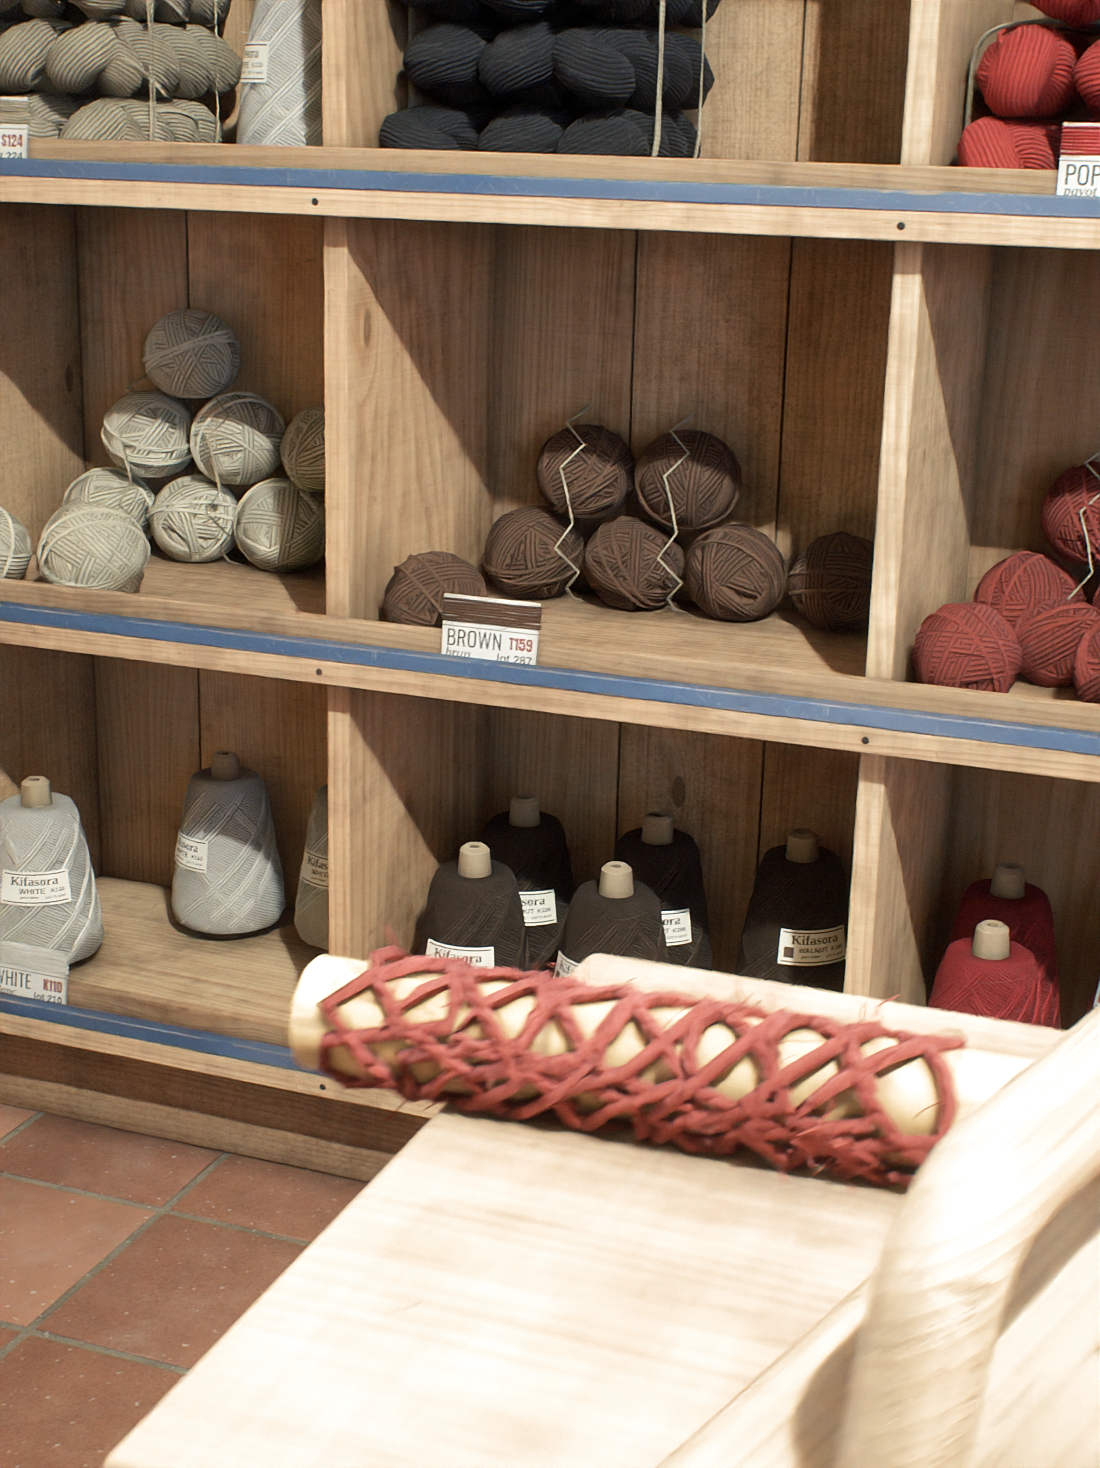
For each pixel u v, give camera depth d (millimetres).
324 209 1722
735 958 2180
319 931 2195
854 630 1972
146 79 1942
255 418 2129
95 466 2302
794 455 2018
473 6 1760
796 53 1919
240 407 2128
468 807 2181
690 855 2063
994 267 1906
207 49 2015
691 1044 385
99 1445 1636
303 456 2093
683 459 1958
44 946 2130
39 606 1938
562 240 2045
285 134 1830
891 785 1748
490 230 2047
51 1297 1837
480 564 2129
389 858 2005
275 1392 315
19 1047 2155
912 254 1597
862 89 1906
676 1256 355
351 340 1792
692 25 1872
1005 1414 233
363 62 1749
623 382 2061
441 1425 308
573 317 2061
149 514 2189
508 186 1660
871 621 1684
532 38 1712
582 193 1640
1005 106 1602
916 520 1706
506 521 2052
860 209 1569
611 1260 354
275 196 1734
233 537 2194
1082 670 1675
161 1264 1892
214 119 2044
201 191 1757
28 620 1933
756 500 2043
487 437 2105
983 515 1968
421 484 1967
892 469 1645
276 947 2244
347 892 1928
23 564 2049
